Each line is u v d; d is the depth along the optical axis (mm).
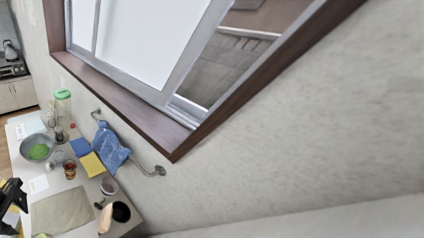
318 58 129
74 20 719
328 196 149
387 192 122
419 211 92
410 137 108
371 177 126
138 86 455
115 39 483
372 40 108
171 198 354
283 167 170
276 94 157
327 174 145
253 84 164
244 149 197
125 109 419
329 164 142
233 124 199
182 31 303
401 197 107
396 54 103
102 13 497
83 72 622
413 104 104
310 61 133
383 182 122
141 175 435
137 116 394
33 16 911
